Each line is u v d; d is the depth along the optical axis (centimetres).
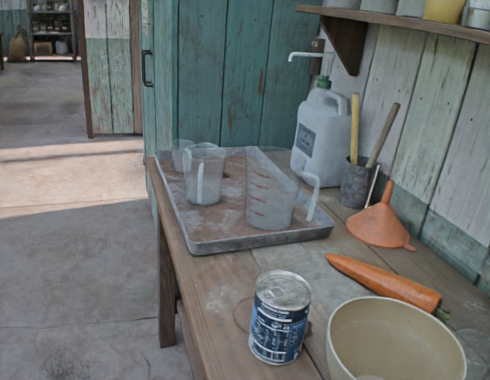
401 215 104.7
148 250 218.7
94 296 183.2
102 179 293.2
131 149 352.4
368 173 103.6
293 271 81.2
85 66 338.1
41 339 157.5
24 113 419.2
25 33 687.5
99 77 346.1
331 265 84.3
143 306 180.2
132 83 357.7
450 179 88.8
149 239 228.3
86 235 226.7
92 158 326.6
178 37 122.7
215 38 125.5
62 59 725.7
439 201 92.3
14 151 325.7
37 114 419.3
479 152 80.9
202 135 138.8
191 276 76.9
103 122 364.5
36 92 500.6
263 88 138.5
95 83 347.2
